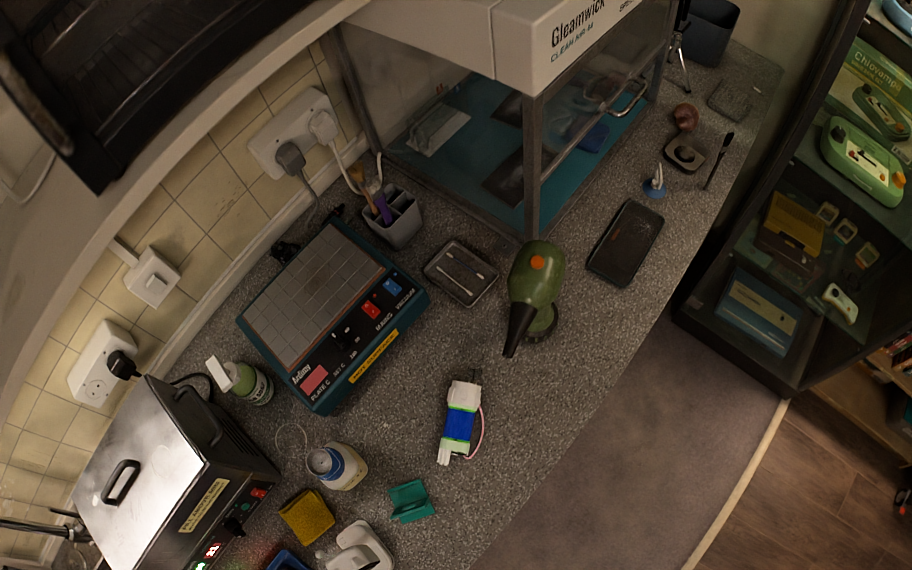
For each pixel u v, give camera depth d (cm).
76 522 50.6
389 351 70.9
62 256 26.4
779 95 103.9
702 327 144.0
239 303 76.1
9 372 22.0
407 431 65.5
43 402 46.6
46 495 49.6
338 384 63.1
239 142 63.7
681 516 129.0
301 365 64.2
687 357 152.4
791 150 74.7
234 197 68.8
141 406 46.5
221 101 31.8
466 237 78.6
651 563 123.0
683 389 147.7
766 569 115.2
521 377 68.0
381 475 62.7
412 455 63.9
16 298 25.2
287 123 65.8
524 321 53.9
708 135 85.5
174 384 68.0
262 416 67.2
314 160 80.2
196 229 64.9
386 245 79.0
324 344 65.4
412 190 83.5
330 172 83.6
